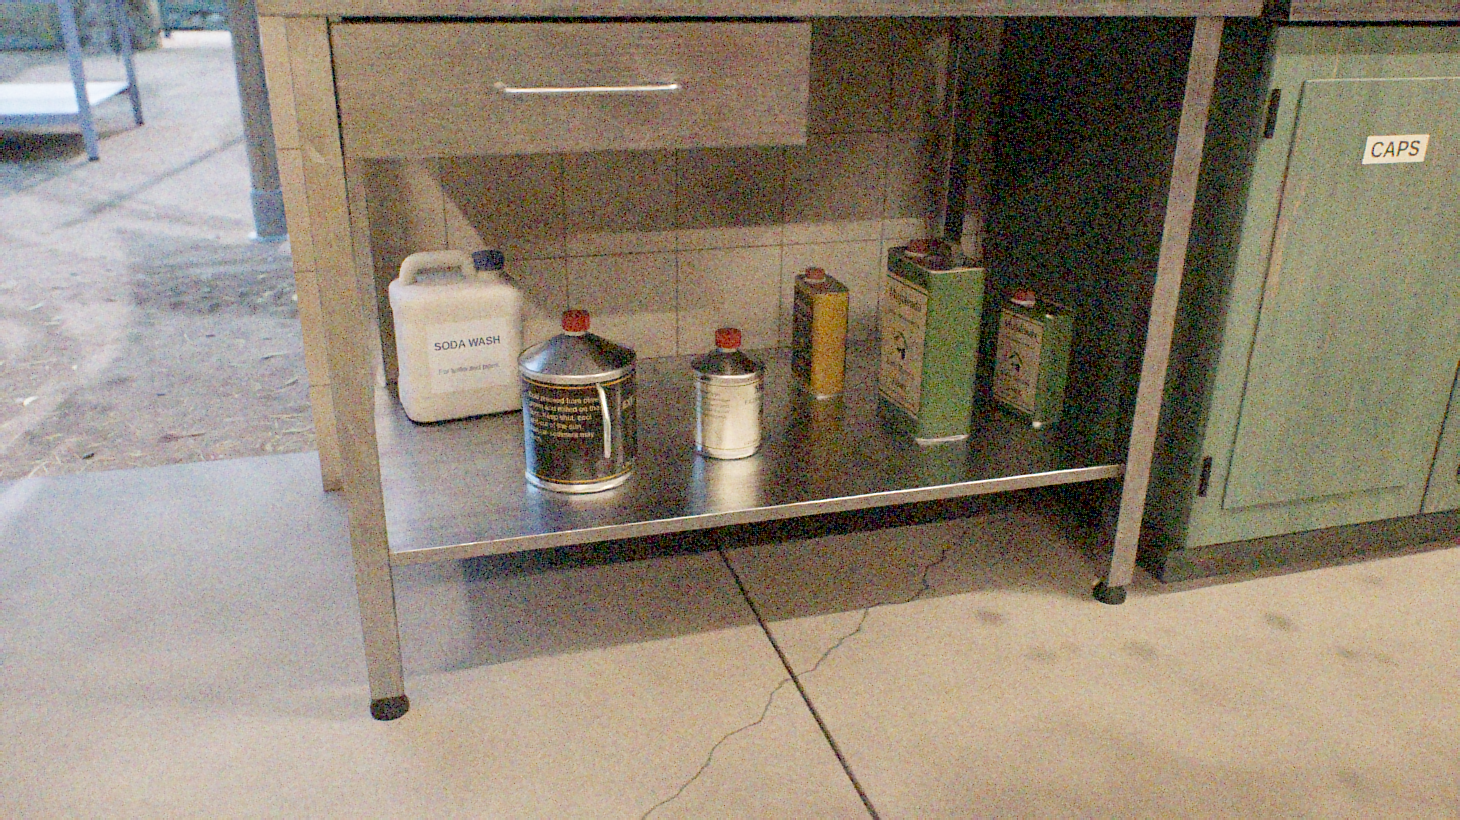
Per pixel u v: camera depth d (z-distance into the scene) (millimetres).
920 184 2086
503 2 1086
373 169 1808
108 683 1443
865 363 1983
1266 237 1462
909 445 1640
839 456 1600
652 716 1390
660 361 1982
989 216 2150
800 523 1882
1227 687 1459
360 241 1756
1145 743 1351
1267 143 1411
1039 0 1239
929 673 1482
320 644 1531
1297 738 1363
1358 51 1400
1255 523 1641
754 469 1555
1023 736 1361
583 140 1177
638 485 1503
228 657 1500
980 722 1386
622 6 1118
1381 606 1652
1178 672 1490
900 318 1659
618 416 1466
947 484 1516
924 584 1698
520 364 1456
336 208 1149
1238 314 1495
